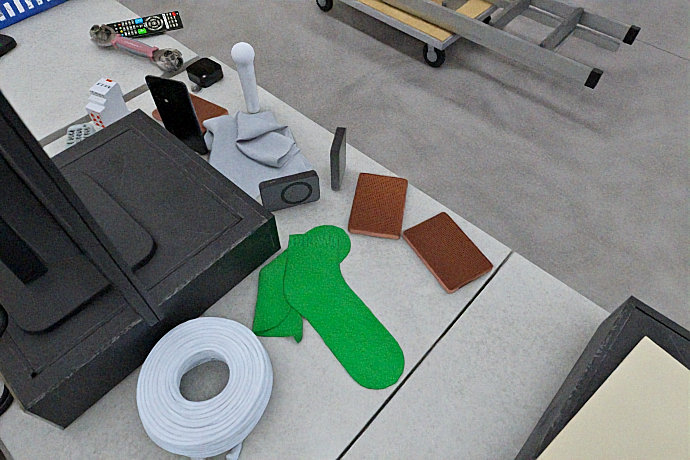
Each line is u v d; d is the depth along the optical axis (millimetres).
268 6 2603
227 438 547
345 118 2065
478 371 647
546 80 2238
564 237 1699
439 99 2148
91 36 1072
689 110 2119
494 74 2261
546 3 2136
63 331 575
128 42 1044
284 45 2386
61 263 618
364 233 776
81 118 946
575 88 2204
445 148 1962
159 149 759
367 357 654
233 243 654
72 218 331
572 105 2132
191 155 753
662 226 1733
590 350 609
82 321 583
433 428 603
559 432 512
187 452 552
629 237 1702
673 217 1758
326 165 873
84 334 572
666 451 496
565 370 649
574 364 654
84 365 552
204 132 908
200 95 988
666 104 2142
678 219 1753
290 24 2500
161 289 610
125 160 745
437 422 607
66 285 599
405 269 742
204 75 989
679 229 1725
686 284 1589
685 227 1731
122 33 1094
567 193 1823
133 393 625
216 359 638
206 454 563
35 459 577
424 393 629
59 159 745
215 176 727
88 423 602
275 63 2296
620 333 583
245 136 874
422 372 646
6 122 263
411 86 2201
